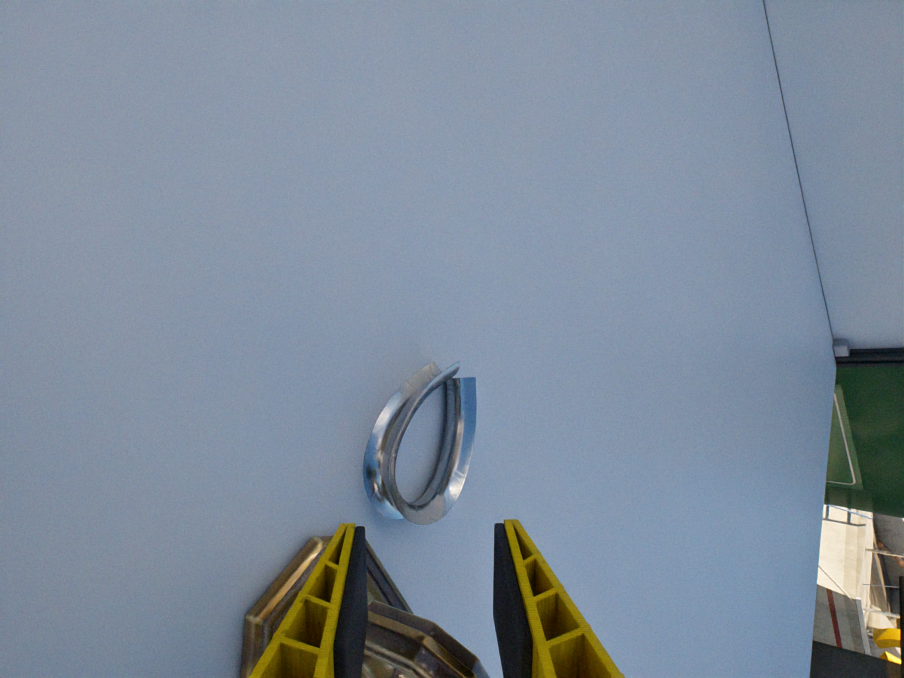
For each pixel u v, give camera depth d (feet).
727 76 1.729
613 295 1.030
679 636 1.127
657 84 1.279
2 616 0.353
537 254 0.847
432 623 0.408
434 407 0.654
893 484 3.494
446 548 0.650
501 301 0.769
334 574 0.347
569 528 0.854
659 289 1.198
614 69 1.108
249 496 0.477
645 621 1.020
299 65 0.549
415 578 0.611
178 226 0.450
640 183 1.164
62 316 0.387
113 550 0.399
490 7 0.803
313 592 0.332
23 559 0.362
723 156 1.635
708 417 1.365
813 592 2.042
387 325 0.608
